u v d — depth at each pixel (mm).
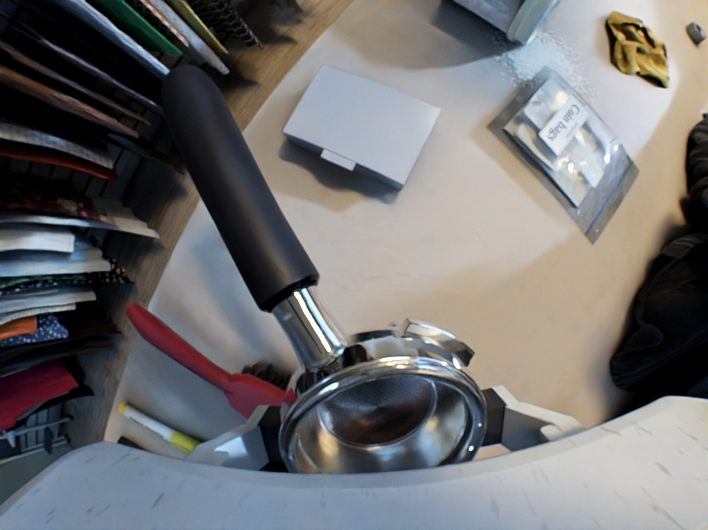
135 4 422
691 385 128
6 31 307
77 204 670
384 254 221
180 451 252
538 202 205
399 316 221
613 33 175
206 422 245
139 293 1175
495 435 83
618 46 175
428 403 100
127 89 576
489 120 207
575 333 205
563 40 193
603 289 200
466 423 84
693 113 173
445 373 71
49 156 483
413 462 93
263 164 229
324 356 77
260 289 79
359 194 221
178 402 248
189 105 89
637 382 186
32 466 974
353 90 195
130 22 461
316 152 220
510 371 212
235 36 846
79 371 1244
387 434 102
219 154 85
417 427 102
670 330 153
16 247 469
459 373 74
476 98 207
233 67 1085
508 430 80
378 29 213
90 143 621
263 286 79
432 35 208
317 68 221
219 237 235
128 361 255
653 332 164
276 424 88
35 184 570
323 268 226
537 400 210
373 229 221
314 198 225
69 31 338
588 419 204
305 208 226
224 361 239
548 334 208
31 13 282
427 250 217
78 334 888
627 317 197
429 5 207
